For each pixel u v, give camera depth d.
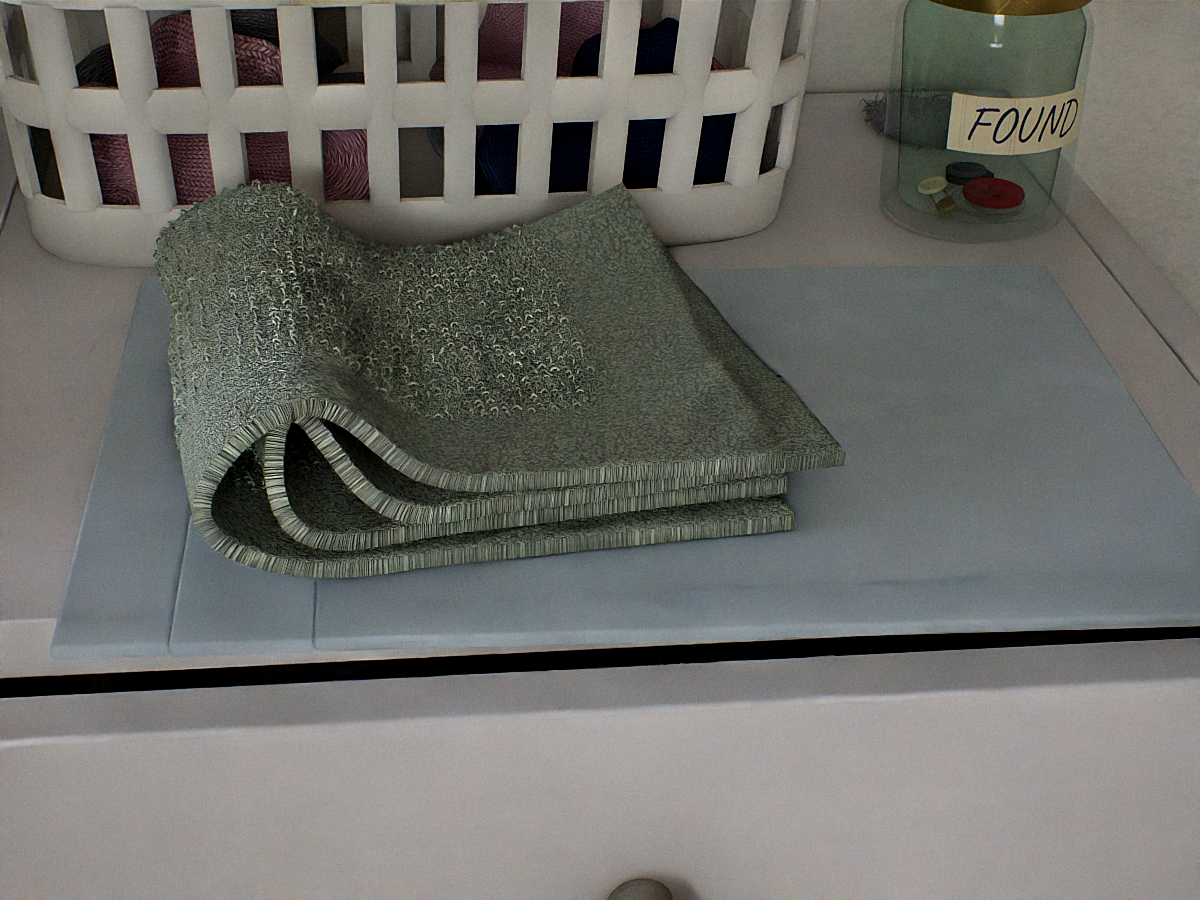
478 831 0.526
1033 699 0.526
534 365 0.577
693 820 0.532
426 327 0.595
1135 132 0.895
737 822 0.534
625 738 0.517
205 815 0.513
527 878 0.535
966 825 0.545
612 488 0.528
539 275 0.623
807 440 0.551
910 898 0.555
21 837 0.509
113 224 0.671
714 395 0.558
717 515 0.538
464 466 0.518
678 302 0.609
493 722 0.509
